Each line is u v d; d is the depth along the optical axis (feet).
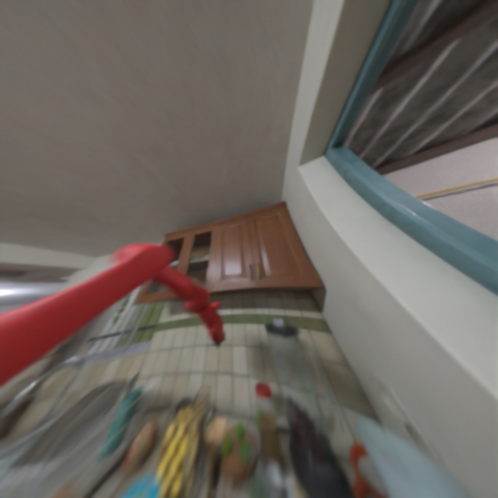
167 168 2.880
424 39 2.711
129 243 5.802
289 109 2.256
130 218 4.332
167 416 2.798
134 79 2.067
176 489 1.896
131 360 3.708
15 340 0.713
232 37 1.840
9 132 2.737
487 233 3.239
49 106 2.399
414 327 1.100
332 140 1.944
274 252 2.624
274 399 2.506
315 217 1.848
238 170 2.892
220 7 1.748
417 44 2.729
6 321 0.721
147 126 2.383
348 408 2.297
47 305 0.763
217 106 2.167
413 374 1.300
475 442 1.142
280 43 1.890
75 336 4.793
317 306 2.804
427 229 1.185
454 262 1.131
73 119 2.462
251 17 1.784
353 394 2.325
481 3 2.502
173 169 2.889
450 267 1.148
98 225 4.675
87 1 1.805
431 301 1.084
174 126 2.346
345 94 1.710
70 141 2.702
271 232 2.917
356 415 2.267
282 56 1.943
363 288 1.369
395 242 1.285
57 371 4.452
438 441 1.413
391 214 1.350
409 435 1.594
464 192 3.661
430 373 1.165
